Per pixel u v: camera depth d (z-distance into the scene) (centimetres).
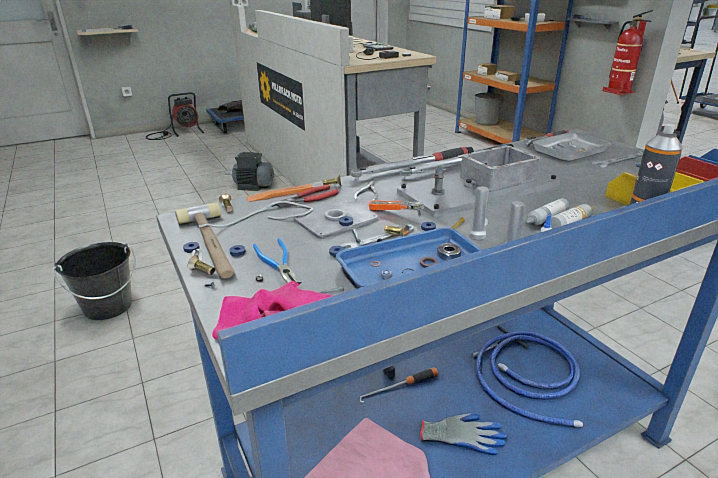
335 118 279.9
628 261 103.3
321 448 145.0
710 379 194.2
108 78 458.5
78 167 407.4
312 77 294.8
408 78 284.2
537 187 128.5
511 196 125.4
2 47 427.8
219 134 481.5
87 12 430.7
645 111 350.9
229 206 119.7
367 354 78.4
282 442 82.2
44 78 450.6
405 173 135.6
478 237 106.8
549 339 180.7
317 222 113.4
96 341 218.4
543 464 139.5
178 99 471.8
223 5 477.4
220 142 459.9
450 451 143.6
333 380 82.9
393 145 446.3
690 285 250.1
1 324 229.6
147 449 169.4
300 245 105.9
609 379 167.4
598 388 163.9
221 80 505.1
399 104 288.6
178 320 230.6
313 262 99.8
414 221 115.0
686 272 260.4
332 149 293.5
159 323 228.8
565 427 150.4
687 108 396.4
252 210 121.2
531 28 370.4
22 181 382.3
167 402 187.4
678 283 251.7
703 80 665.8
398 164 140.8
